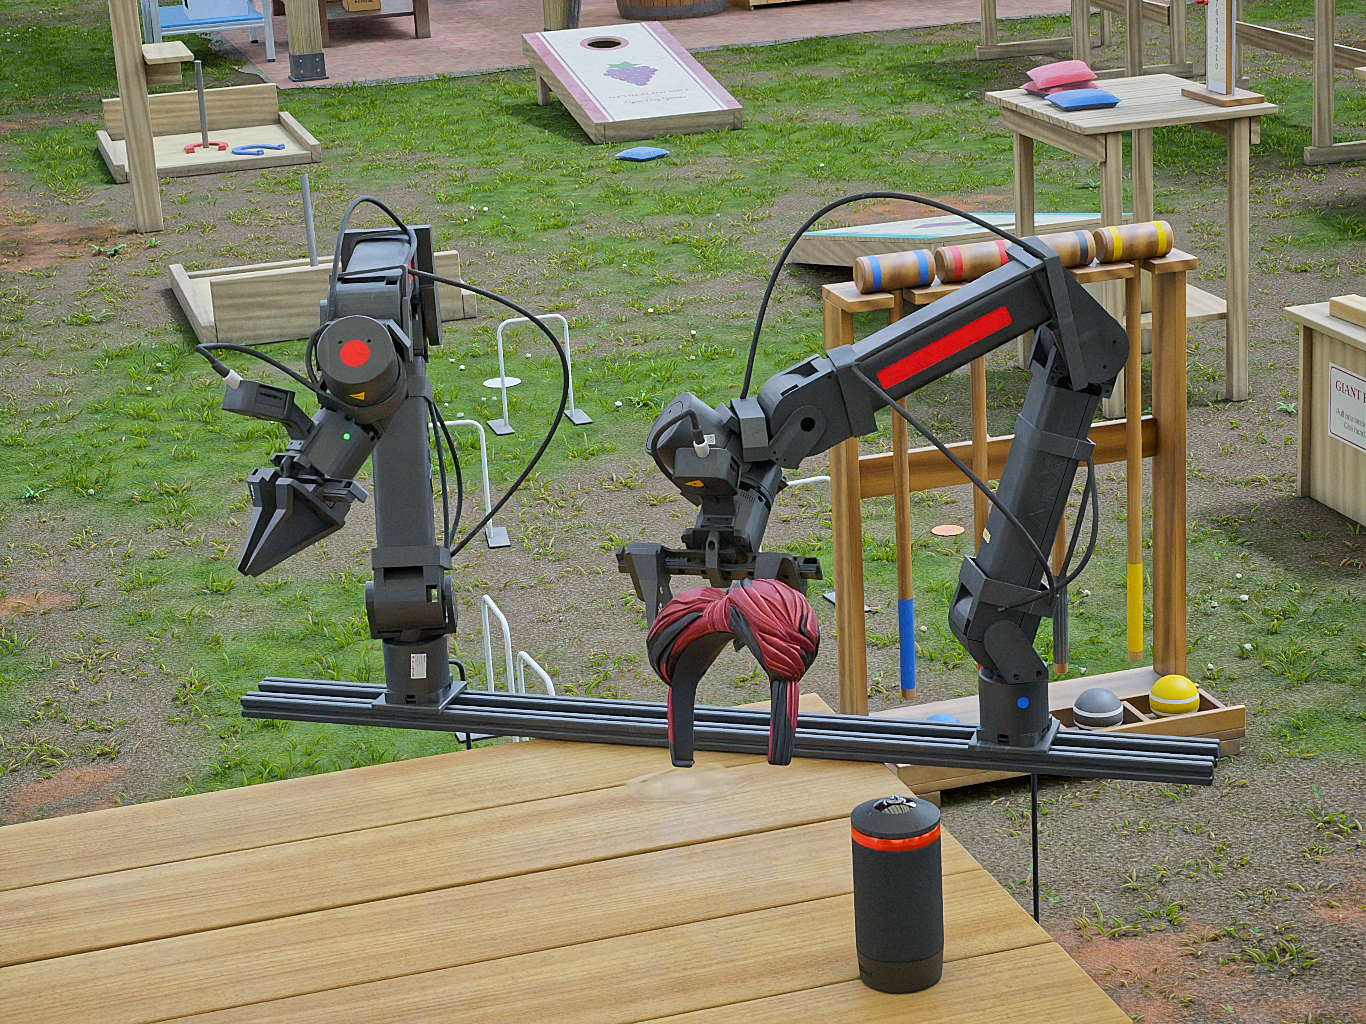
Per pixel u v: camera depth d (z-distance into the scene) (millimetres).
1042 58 11996
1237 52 10745
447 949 2091
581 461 6361
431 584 2465
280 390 2170
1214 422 6369
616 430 6599
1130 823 4257
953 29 13054
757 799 2327
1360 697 4699
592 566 5618
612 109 10625
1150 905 3980
